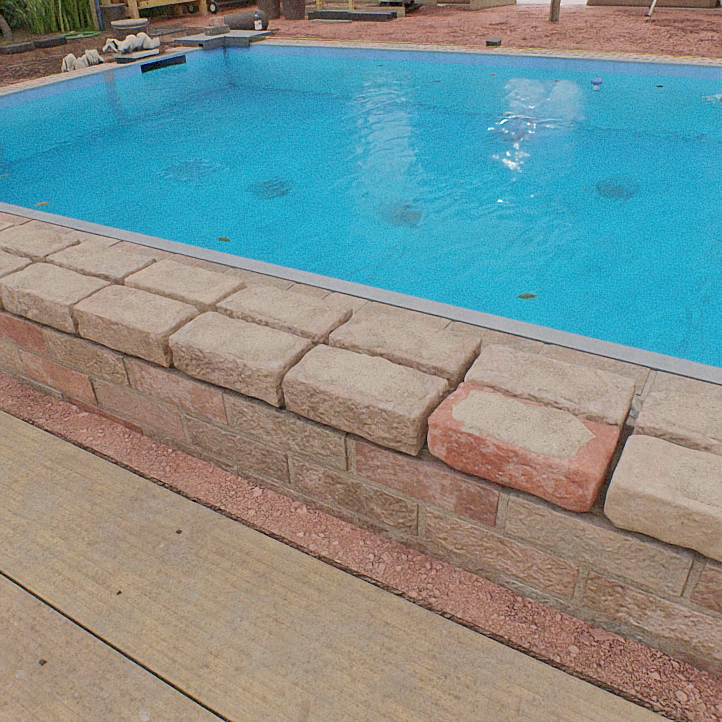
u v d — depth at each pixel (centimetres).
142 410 123.1
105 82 476.6
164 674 85.4
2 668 86.8
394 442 90.8
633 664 83.8
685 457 77.6
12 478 118.5
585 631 88.1
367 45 516.2
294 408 98.8
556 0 630.3
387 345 101.6
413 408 88.6
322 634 89.5
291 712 80.5
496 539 90.4
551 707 79.5
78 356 125.6
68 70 497.6
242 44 556.1
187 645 88.9
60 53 606.6
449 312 152.0
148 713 81.0
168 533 106.0
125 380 120.8
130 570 100.0
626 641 86.5
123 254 136.1
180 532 106.0
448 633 88.8
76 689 84.0
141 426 126.5
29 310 126.6
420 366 98.3
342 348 104.9
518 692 81.3
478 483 87.3
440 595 94.1
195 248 189.9
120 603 95.0
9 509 111.9
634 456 78.8
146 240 196.7
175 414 117.7
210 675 85.1
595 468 77.3
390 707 80.5
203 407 111.8
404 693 81.9
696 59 413.8
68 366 130.1
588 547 82.3
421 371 98.7
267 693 82.7
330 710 80.5
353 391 92.1
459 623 91.2
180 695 82.8
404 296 159.5
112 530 107.0
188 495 113.5
